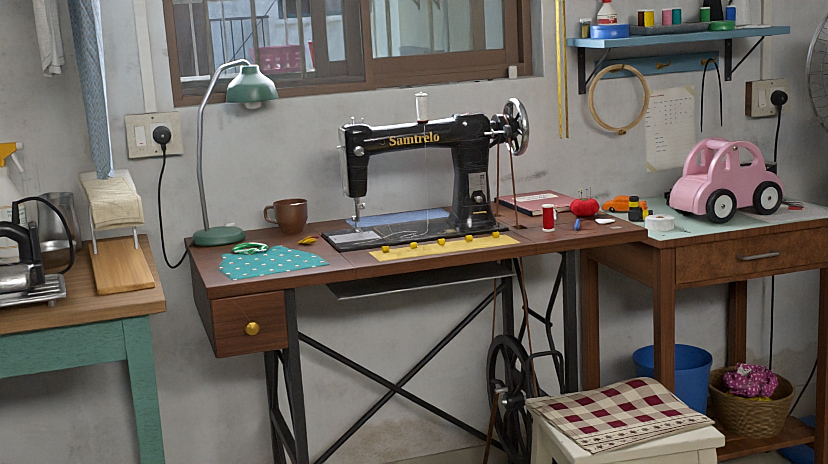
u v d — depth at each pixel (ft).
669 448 6.117
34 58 7.204
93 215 5.921
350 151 7.063
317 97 7.845
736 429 8.350
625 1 8.439
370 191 8.116
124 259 6.658
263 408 8.207
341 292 7.114
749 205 7.831
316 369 8.275
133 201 6.008
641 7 8.491
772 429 8.246
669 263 7.422
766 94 8.871
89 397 7.782
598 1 8.369
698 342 9.304
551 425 6.461
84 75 6.338
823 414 8.129
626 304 9.005
